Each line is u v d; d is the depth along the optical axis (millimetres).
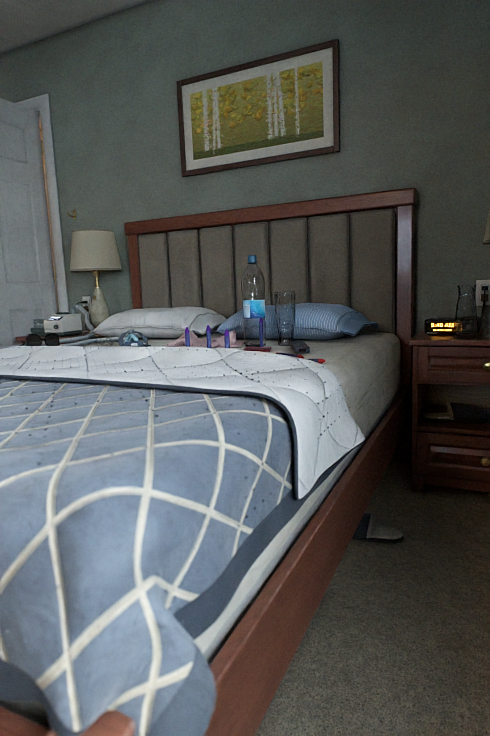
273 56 2393
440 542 1599
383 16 2176
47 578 471
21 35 2952
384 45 2192
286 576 816
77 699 430
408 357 2260
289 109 2407
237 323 2081
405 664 1091
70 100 2984
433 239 2226
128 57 2765
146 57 2716
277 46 2397
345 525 1185
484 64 2040
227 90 2530
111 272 3047
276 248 2430
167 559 536
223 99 2547
